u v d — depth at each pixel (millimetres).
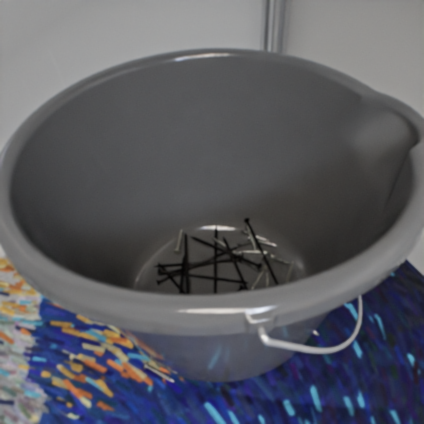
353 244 363
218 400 408
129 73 330
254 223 513
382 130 318
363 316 467
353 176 358
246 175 460
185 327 185
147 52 407
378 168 323
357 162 346
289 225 484
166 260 497
